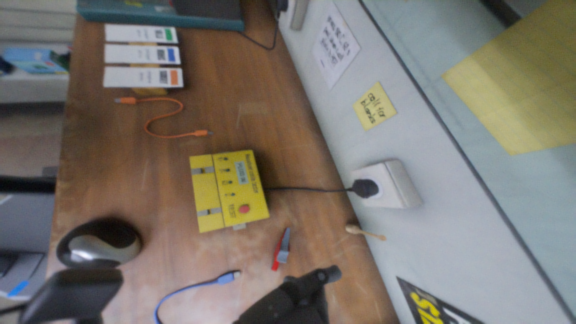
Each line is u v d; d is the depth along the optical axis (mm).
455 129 181
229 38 536
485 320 200
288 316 127
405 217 274
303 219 380
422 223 248
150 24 487
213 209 311
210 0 458
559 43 115
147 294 284
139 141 370
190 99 431
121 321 267
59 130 1019
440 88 185
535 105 130
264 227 357
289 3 403
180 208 339
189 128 403
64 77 854
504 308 181
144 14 460
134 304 276
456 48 166
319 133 473
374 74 269
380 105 270
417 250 267
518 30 129
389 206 250
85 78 396
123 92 402
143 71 400
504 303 180
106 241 268
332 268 179
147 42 433
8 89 851
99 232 279
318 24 378
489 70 148
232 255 328
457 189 197
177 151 378
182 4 455
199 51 493
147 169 353
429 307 266
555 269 139
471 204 187
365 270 367
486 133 159
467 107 168
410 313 312
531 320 163
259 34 571
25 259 618
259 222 359
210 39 518
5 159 916
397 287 329
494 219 172
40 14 784
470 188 185
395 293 338
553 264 139
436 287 250
